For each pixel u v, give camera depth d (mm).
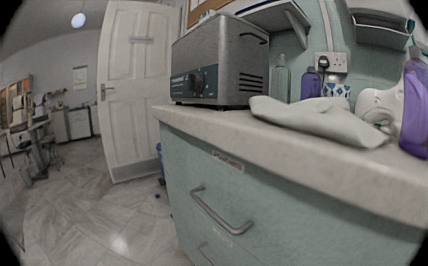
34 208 493
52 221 537
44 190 813
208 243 343
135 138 1443
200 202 240
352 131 84
